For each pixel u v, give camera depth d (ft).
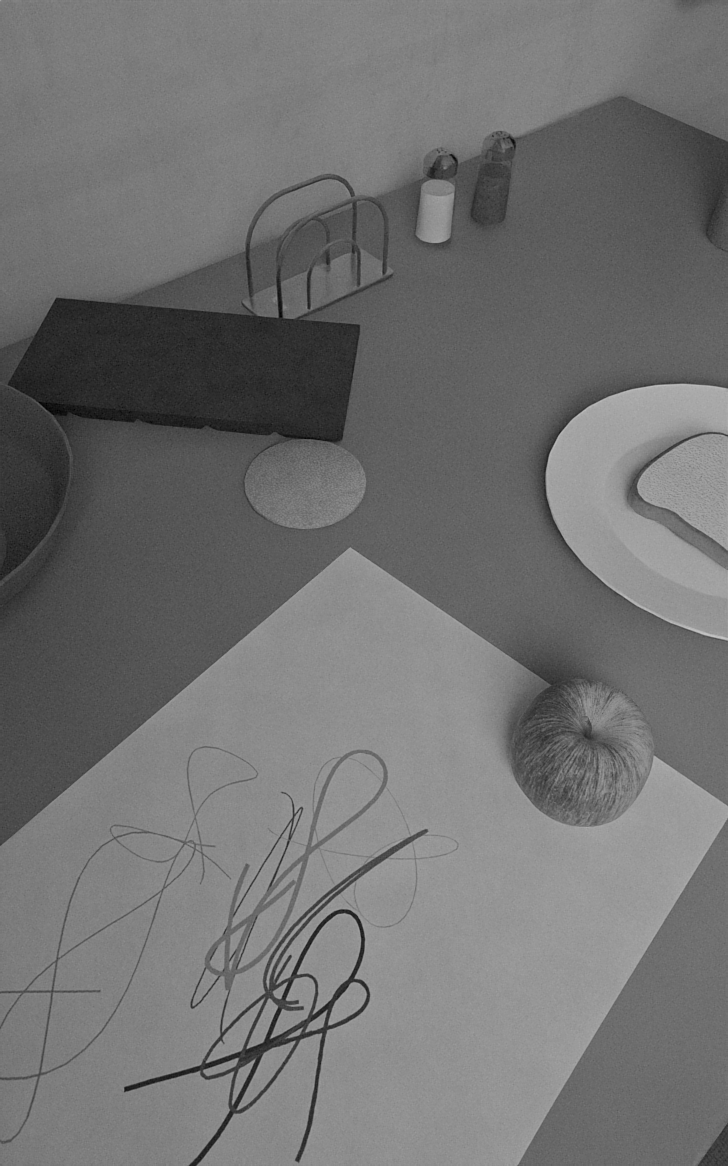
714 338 2.481
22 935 1.407
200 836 1.516
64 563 1.903
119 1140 1.237
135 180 2.402
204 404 2.167
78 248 2.420
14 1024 1.326
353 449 2.160
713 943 1.425
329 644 1.779
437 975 1.382
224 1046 1.312
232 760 1.608
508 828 1.538
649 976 1.390
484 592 1.877
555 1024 1.342
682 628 1.828
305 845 1.509
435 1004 1.355
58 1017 1.333
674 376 2.368
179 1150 1.231
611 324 2.516
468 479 2.100
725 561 1.860
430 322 2.508
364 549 1.949
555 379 2.352
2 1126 1.248
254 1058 1.303
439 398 2.293
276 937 1.412
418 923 1.431
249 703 1.686
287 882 1.468
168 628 1.798
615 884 1.480
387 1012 1.346
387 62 2.712
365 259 2.687
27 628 1.791
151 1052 1.305
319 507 2.008
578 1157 1.239
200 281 2.613
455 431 2.211
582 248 2.774
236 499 2.040
